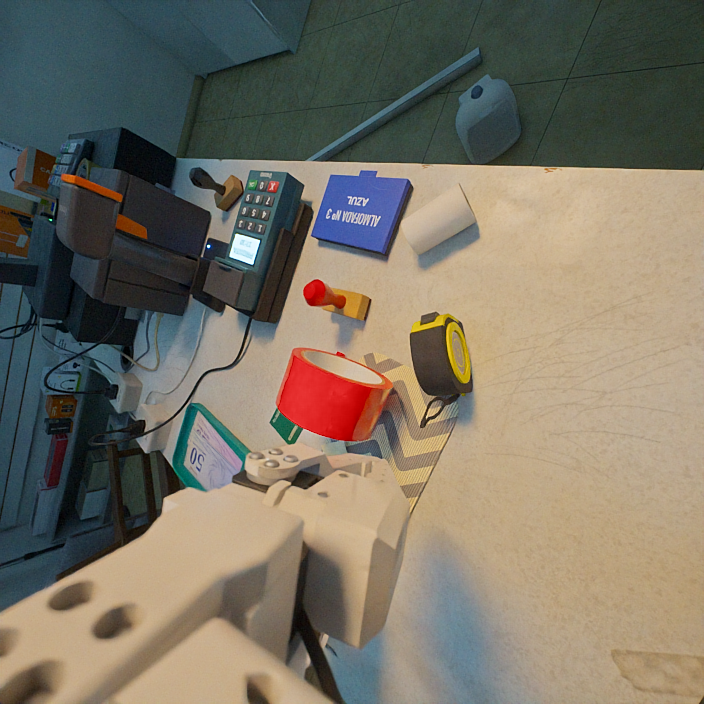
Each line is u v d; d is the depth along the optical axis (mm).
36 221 710
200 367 533
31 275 660
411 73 1432
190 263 465
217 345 507
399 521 107
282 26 1816
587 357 227
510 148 1161
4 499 2651
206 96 2550
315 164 404
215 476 477
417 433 295
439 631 274
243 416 455
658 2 944
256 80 2151
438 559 279
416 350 234
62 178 360
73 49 2029
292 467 122
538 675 231
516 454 249
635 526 206
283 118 1951
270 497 109
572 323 233
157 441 567
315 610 95
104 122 2259
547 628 229
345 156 1631
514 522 246
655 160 924
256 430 436
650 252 211
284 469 120
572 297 234
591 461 221
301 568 88
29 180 840
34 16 1873
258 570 62
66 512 3041
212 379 509
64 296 648
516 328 255
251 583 62
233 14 1766
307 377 248
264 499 109
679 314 201
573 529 224
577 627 219
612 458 215
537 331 246
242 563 61
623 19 991
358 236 337
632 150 956
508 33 1194
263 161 469
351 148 1611
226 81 2383
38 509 2662
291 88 1926
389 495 116
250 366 454
